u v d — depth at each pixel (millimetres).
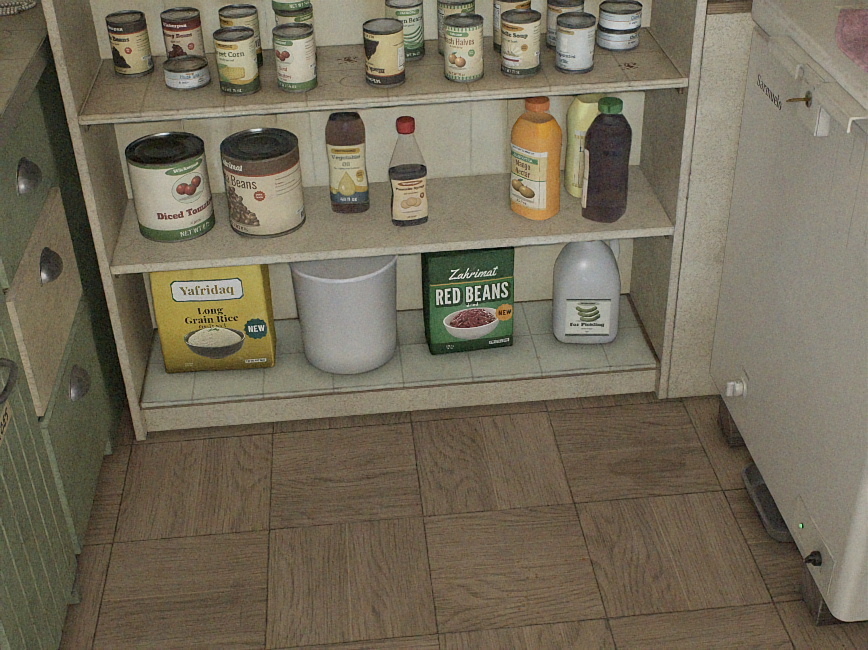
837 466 1865
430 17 2393
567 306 2551
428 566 2186
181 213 2331
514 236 2344
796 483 2052
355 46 2375
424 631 2053
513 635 2040
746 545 2210
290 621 2081
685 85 2193
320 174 2563
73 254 2202
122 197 2472
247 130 2391
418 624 2067
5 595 1659
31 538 1805
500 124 2539
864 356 1734
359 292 2419
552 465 2421
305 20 2241
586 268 2517
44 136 2056
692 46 2151
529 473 2401
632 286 2761
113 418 2524
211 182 2548
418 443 2493
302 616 2090
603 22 2296
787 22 1935
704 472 2389
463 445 2484
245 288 2453
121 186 2470
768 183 2078
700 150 2269
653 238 2533
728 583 2130
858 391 1764
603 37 2309
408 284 2741
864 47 1797
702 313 2484
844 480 1842
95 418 2280
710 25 2131
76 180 2348
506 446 2477
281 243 2346
